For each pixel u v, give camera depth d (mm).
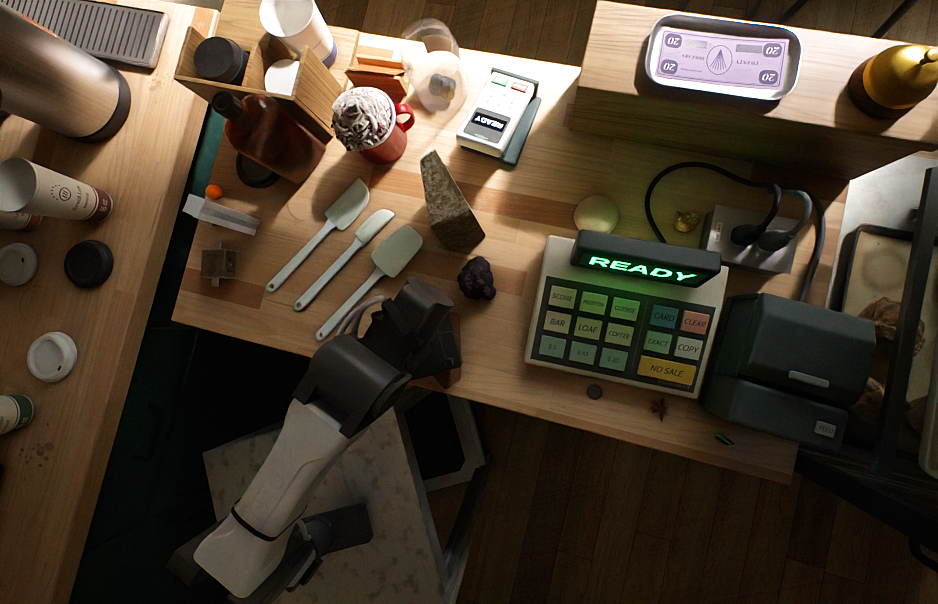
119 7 820
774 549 1457
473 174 729
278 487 373
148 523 953
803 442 539
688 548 1487
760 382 621
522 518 1557
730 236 629
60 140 826
